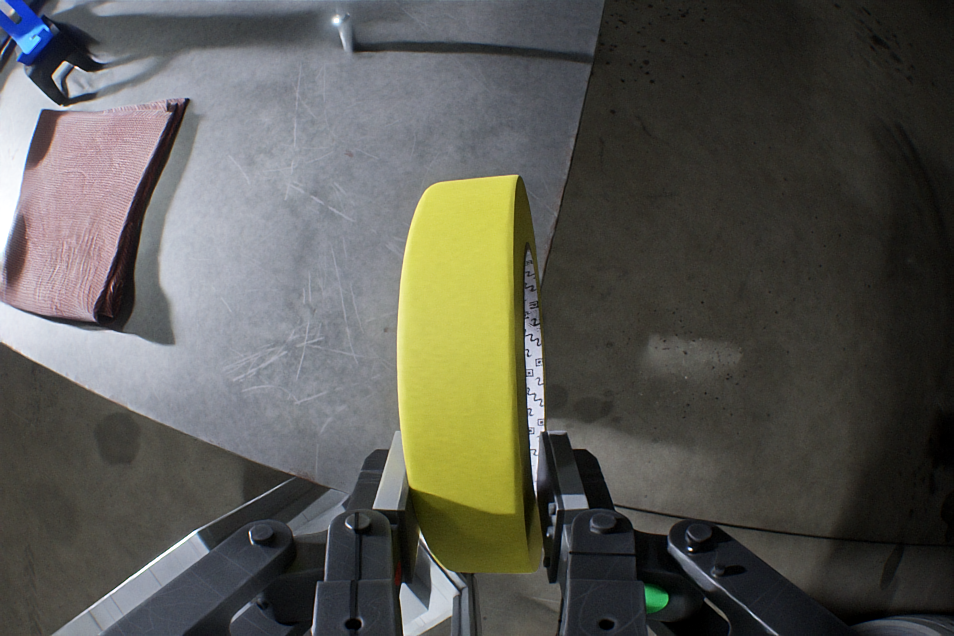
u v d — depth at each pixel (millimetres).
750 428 1164
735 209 1220
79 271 305
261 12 336
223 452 1140
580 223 1207
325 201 320
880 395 1177
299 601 89
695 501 1144
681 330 1185
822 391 1175
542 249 319
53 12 341
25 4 300
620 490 1146
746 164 1234
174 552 345
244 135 324
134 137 317
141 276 314
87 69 326
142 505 1119
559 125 328
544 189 323
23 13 304
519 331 115
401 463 120
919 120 1284
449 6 337
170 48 333
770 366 1180
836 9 1324
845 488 1149
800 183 1234
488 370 105
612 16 1274
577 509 102
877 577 1118
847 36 1309
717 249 1207
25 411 1133
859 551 1129
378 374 310
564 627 66
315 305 313
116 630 60
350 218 319
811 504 1144
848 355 1187
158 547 1109
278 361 310
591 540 90
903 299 1208
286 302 313
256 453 304
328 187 321
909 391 1179
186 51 332
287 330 312
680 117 1243
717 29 1282
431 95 329
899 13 1351
